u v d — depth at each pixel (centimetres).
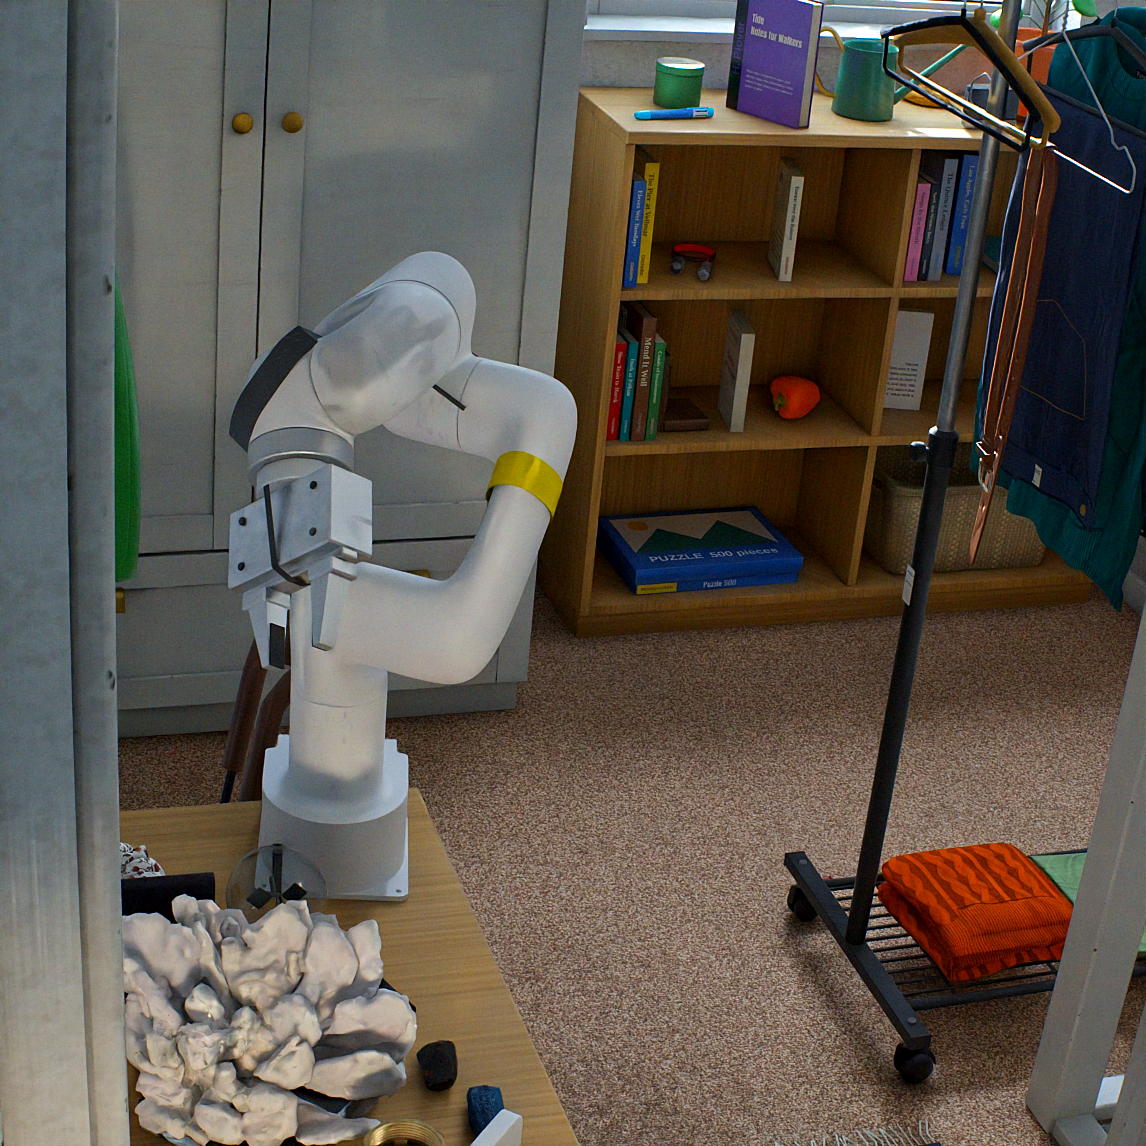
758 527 418.3
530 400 175.1
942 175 381.4
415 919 179.0
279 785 181.6
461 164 321.6
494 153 322.4
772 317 410.8
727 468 423.1
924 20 252.2
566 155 325.2
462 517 348.2
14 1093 63.0
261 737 202.7
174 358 321.8
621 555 403.7
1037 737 380.2
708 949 314.9
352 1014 147.1
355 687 174.6
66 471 54.7
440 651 168.8
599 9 385.7
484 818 341.5
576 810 346.0
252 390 156.3
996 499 414.8
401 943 175.8
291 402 154.2
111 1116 66.0
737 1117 281.2
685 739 369.2
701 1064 290.7
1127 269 248.4
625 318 383.3
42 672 57.0
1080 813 358.0
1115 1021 276.1
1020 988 296.2
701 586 403.7
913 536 413.4
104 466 56.2
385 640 170.0
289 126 307.0
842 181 401.3
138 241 311.8
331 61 308.3
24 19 49.1
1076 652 411.4
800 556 408.2
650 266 382.3
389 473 341.5
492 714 371.1
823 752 369.2
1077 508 264.6
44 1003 61.8
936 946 299.3
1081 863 324.6
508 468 172.9
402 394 155.4
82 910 62.3
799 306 411.5
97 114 51.9
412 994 169.8
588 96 372.5
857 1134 279.9
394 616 169.6
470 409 176.3
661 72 367.6
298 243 318.8
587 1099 282.1
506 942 312.2
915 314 403.0
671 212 394.6
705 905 325.1
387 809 179.9
